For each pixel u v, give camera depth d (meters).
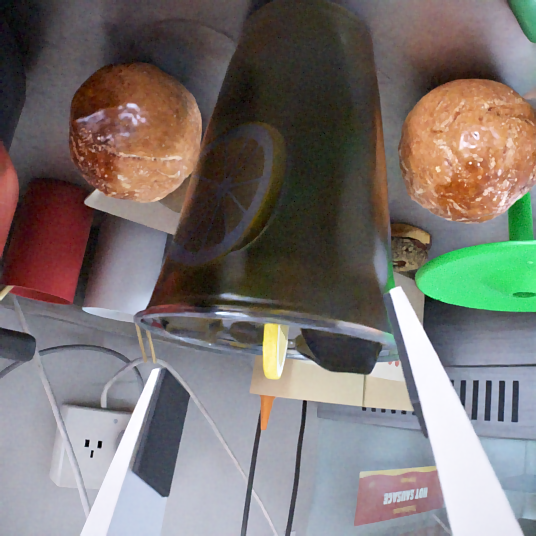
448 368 0.521
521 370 0.452
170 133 0.202
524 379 0.447
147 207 0.375
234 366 0.630
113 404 0.510
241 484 0.607
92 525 0.084
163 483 0.100
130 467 0.095
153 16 0.193
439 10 0.169
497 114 0.177
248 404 0.635
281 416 0.671
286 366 0.374
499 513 0.053
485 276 0.287
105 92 0.196
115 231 0.421
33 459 0.441
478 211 0.192
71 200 0.384
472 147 0.176
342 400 0.401
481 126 0.175
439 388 0.075
